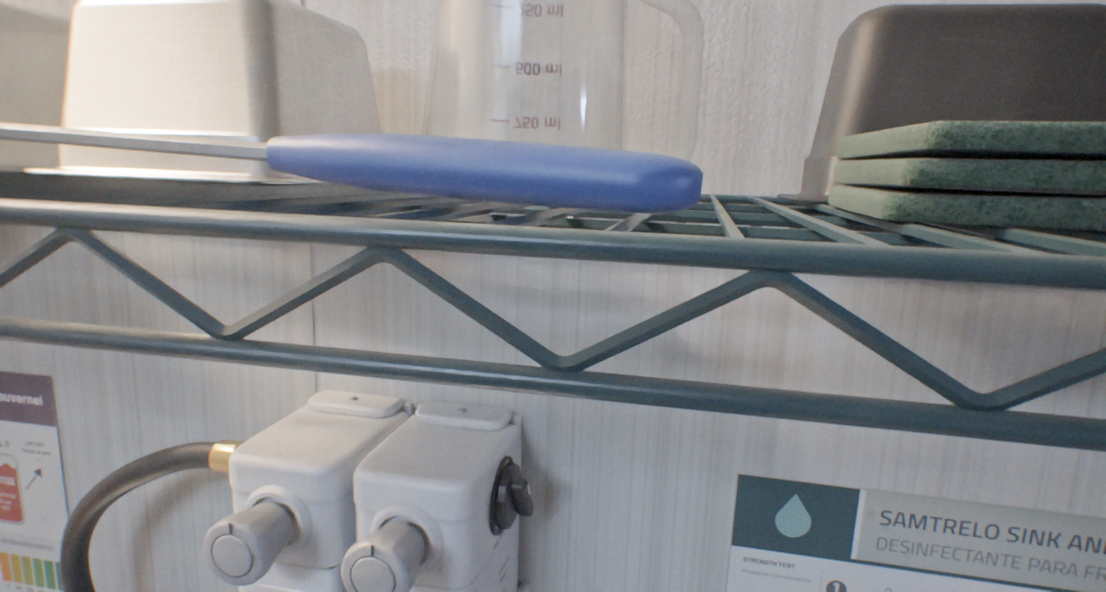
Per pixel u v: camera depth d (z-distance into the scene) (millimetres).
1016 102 324
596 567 536
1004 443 457
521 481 461
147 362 587
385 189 186
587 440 518
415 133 501
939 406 121
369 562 380
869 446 476
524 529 543
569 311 502
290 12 362
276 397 567
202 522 607
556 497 532
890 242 199
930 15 328
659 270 483
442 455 452
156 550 624
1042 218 183
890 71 332
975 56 325
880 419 121
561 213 205
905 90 331
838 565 495
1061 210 181
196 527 610
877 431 473
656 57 457
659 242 124
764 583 509
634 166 165
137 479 525
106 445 613
